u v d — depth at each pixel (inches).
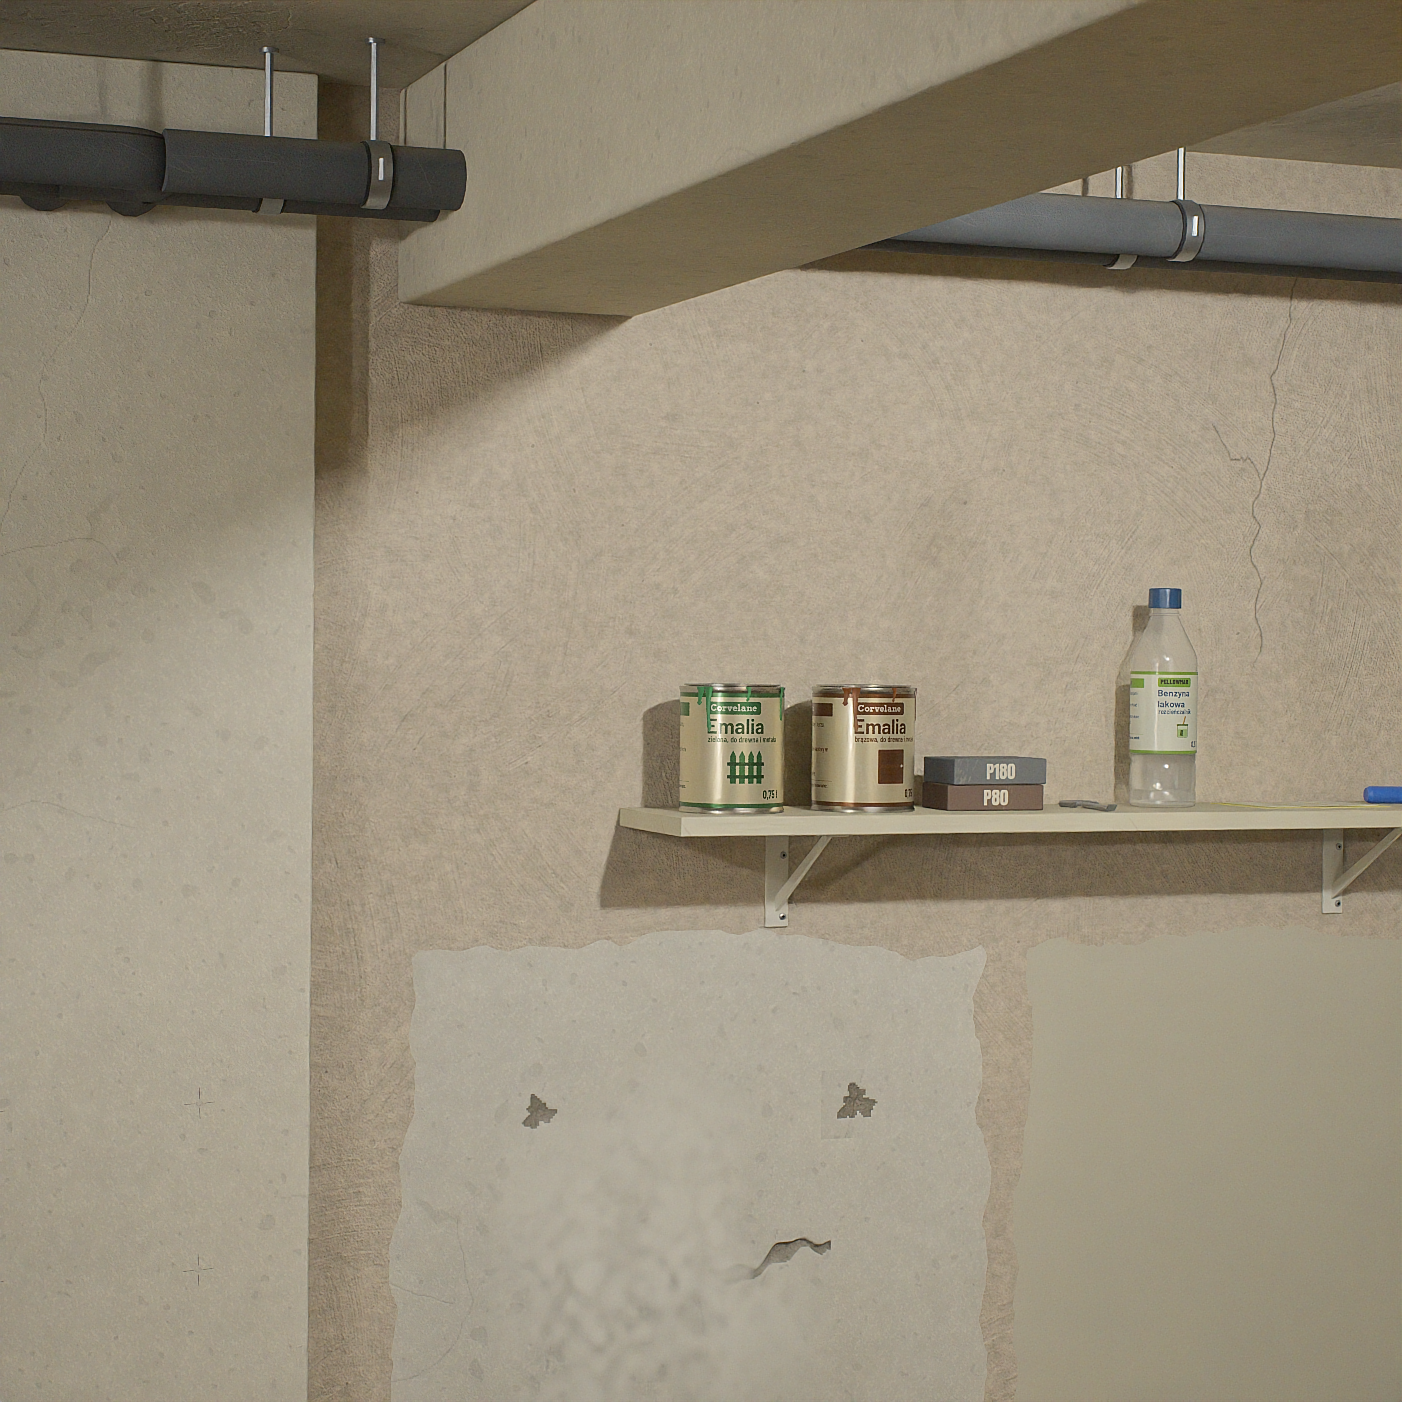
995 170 77.10
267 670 105.05
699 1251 113.01
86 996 103.02
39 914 102.39
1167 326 119.65
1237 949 121.30
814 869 114.62
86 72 102.37
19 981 102.19
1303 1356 122.65
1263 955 121.65
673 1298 112.66
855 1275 115.35
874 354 115.08
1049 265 117.70
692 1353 113.00
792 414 113.91
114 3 94.37
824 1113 114.75
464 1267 109.71
